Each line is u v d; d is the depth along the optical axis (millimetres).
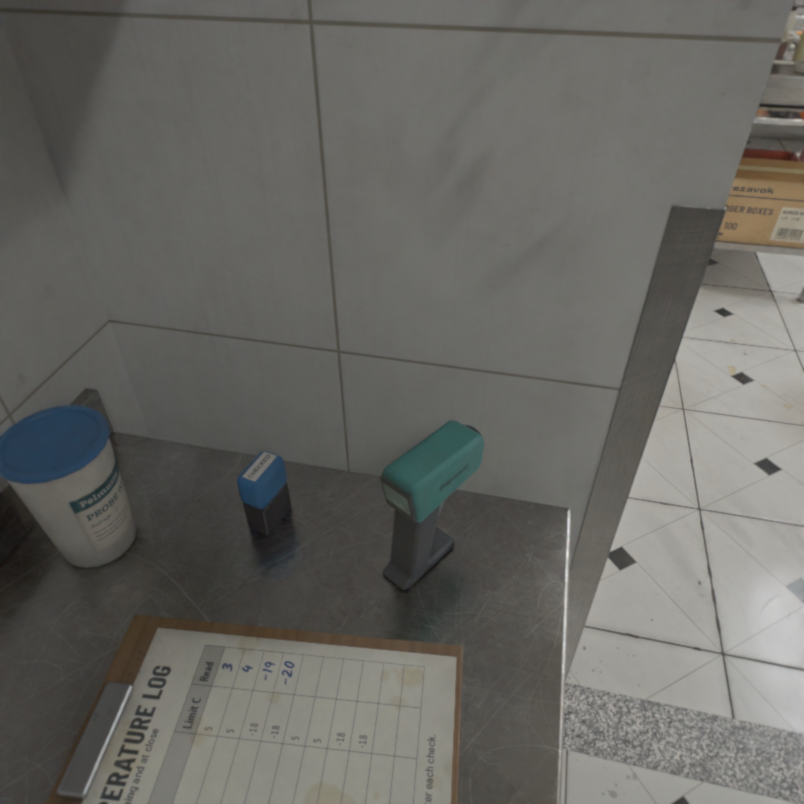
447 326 727
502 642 600
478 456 613
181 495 742
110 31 602
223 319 797
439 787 502
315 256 708
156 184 696
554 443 803
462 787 506
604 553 910
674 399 2201
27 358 713
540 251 644
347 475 764
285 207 678
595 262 638
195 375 872
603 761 1317
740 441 2040
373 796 497
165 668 577
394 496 573
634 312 663
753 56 501
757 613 1574
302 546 685
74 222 754
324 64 577
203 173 675
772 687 1433
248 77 600
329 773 510
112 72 627
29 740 535
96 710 542
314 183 653
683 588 1629
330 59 574
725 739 1347
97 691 566
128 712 548
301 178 653
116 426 892
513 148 586
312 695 558
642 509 1828
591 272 646
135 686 565
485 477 870
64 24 608
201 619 620
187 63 605
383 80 575
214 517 716
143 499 737
